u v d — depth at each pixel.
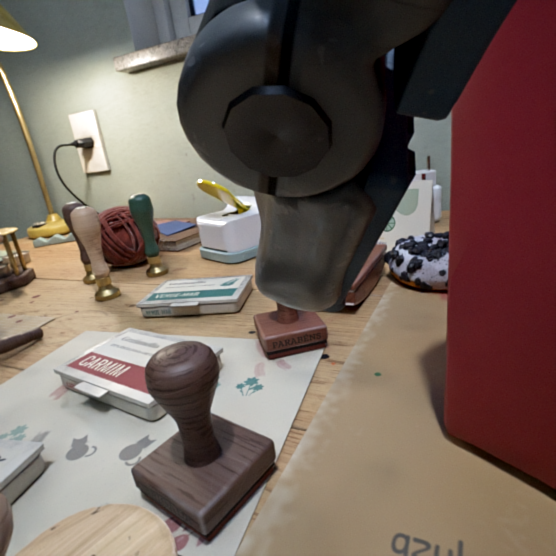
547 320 0.121
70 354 0.295
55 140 0.884
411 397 0.201
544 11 0.101
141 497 0.163
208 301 0.327
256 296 0.360
